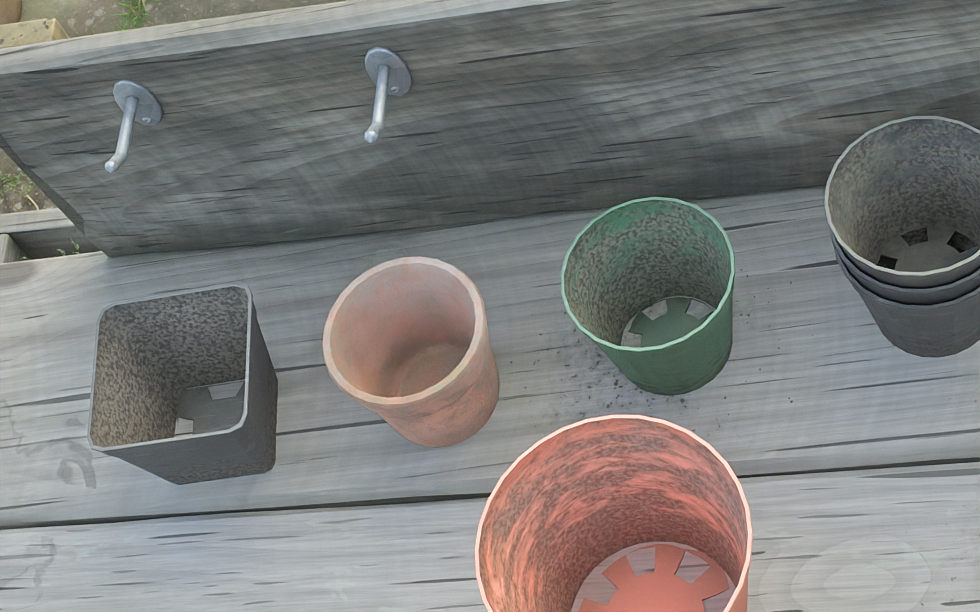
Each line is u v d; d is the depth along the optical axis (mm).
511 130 1072
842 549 1007
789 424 1047
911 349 1039
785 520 1022
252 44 1012
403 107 1057
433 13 988
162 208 1158
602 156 1088
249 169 1116
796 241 1098
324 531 1089
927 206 1034
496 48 1006
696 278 1083
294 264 1180
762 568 1013
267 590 1081
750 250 1103
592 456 975
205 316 1106
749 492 1034
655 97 1040
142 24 2429
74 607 1109
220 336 1120
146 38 1024
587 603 1028
